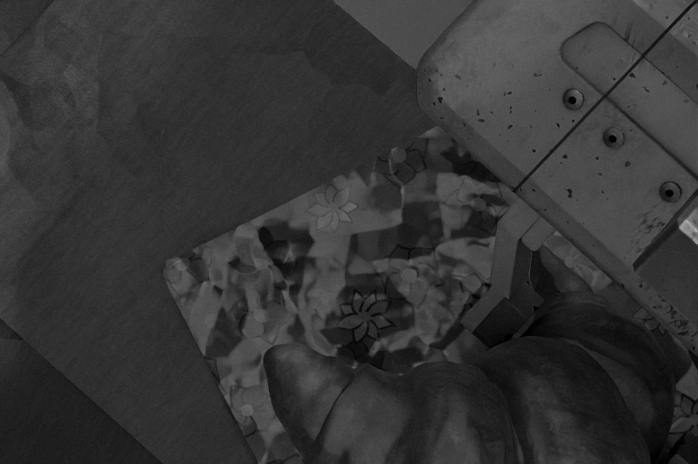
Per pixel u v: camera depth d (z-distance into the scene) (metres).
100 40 0.604
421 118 0.604
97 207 0.594
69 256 0.591
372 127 0.602
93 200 0.595
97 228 0.593
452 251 0.594
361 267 0.592
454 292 0.592
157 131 0.600
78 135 0.599
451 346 0.589
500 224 0.456
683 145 0.424
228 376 0.584
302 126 0.602
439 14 0.613
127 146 0.598
